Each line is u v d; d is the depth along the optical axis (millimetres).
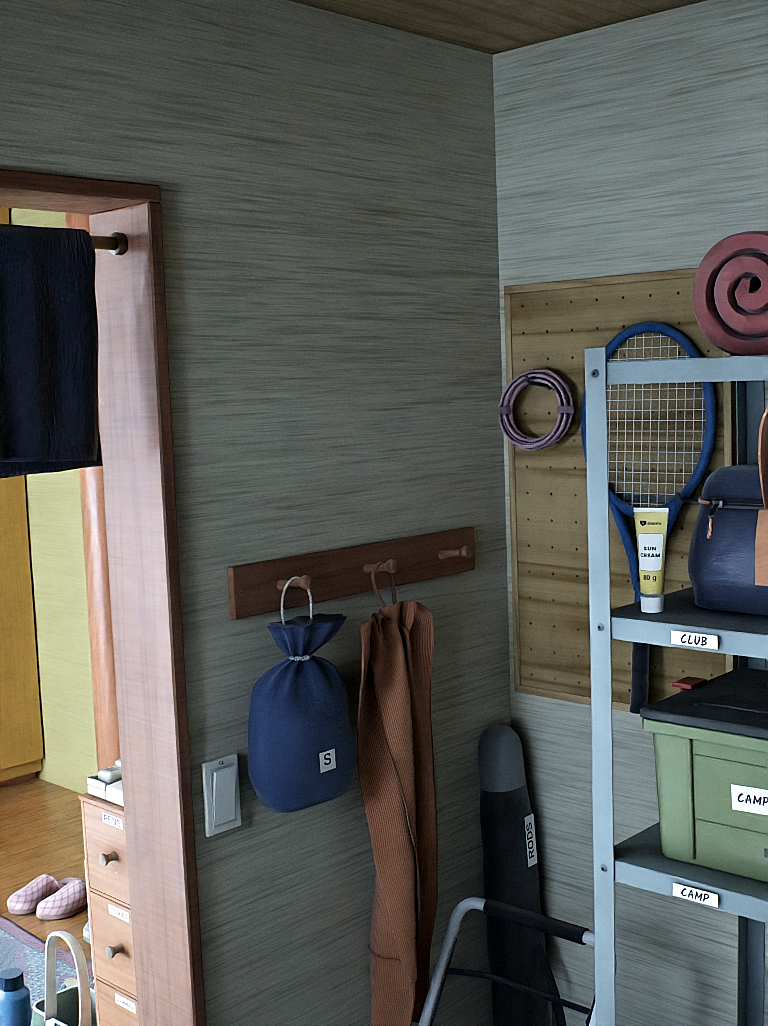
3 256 1699
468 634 2416
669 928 2313
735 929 2216
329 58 2081
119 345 1897
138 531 1910
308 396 2081
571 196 2304
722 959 2241
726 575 1738
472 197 2369
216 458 1944
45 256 1742
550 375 2303
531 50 2332
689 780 1743
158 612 1895
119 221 1867
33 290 1727
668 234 2174
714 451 2129
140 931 2020
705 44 2088
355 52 2125
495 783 2406
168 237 1858
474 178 2370
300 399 2068
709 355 2118
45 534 4431
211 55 1900
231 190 1941
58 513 4358
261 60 1973
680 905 2292
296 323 2054
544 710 2467
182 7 1856
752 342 1638
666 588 2221
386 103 2186
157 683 1916
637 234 2217
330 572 2111
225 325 1945
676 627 1692
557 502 2366
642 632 1730
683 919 2290
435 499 2328
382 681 2123
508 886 2402
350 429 2156
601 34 2225
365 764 2121
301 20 2031
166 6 1834
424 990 2271
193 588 1922
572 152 2293
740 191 2073
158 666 1909
